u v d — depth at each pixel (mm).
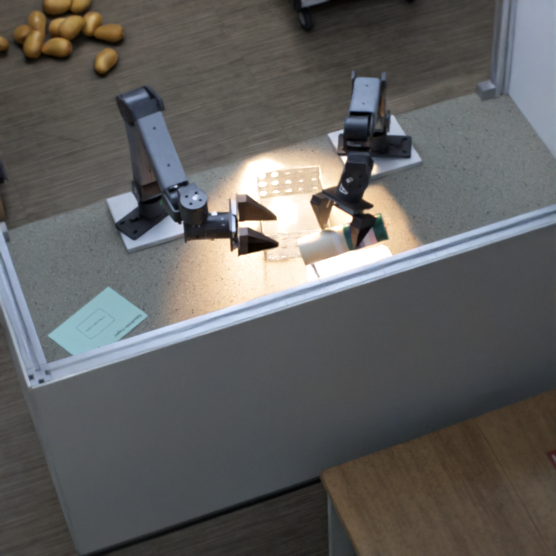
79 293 3573
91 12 5395
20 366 2737
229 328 2723
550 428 3095
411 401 3118
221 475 3065
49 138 5051
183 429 2900
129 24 5429
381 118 3582
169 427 2879
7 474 4163
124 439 2855
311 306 2763
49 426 2743
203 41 5344
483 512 2970
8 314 2763
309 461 3145
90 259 3643
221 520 4033
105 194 4863
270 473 3125
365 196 3737
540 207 3685
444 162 3803
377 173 3763
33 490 4124
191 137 5019
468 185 3746
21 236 3705
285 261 3608
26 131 5081
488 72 5165
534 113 3834
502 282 2926
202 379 2805
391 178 3774
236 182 3791
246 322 2728
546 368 3219
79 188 4887
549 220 2852
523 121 3889
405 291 2833
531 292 2987
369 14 5400
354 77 3396
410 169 3792
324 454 3147
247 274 3587
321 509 4041
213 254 3634
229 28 5385
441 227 3657
